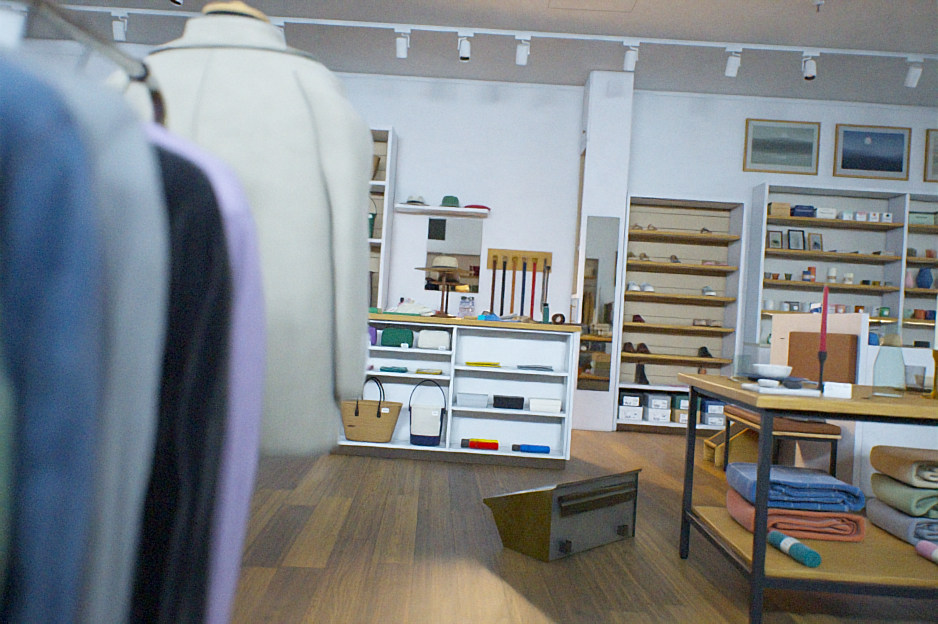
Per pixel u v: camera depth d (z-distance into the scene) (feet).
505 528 9.531
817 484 8.242
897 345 13.220
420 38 18.986
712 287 21.796
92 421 1.652
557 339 15.390
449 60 20.492
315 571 8.212
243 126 4.143
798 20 16.468
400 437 15.422
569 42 18.614
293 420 4.137
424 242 22.016
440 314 15.177
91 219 1.592
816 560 7.268
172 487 2.451
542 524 9.070
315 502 11.092
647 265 20.933
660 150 21.929
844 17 16.167
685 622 7.445
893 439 13.003
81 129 1.620
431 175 22.033
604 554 9.474
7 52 1.935
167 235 2.414
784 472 8.880
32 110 1.563
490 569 8.639
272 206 4.145
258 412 2.843
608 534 9.938
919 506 8.318
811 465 14.623
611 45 18.636
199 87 4.225
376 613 7.182
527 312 21.944
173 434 2.402
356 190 4.258
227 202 2.738
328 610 7.181
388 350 15.445
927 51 17.754
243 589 7.570
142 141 1.940
